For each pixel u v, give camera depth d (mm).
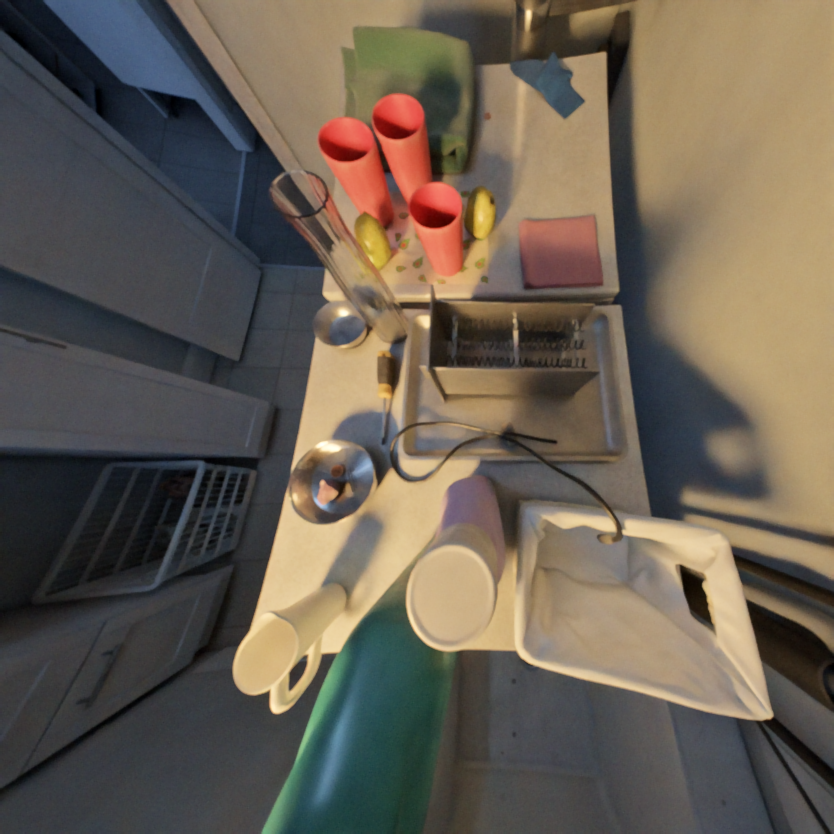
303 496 352
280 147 1060
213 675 1052
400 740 129
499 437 373
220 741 820
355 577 349
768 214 343
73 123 1086
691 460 434
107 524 1184
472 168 520
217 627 1199
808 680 257
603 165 511
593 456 355
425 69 536
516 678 659
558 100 546
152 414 944
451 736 580
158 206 1247
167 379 974
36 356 775
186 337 1287
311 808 115
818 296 291
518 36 612
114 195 1143
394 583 209
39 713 818
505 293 455
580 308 333
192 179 1809
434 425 396
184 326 1282
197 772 760
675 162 506
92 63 1980
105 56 1736
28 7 2049
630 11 734
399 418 402
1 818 772
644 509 361
